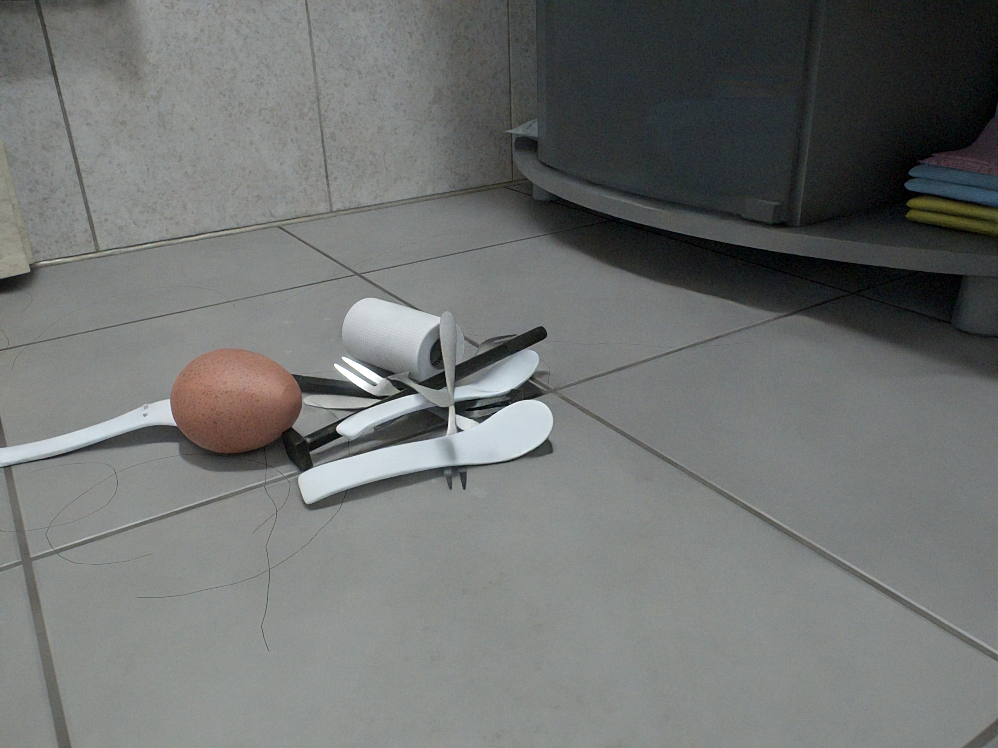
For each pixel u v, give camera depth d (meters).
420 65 0.966
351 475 0.426
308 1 0.875
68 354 0.616
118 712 0.305
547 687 0.309
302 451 0.450
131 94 0.815
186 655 0.330
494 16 0.996
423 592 0.360
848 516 0.401
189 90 0.842
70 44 0.773
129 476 0.456
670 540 0.388
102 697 0.312
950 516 0.398
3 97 0.759
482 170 1.059
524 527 0.401
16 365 0.601
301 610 0.352
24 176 0.789
